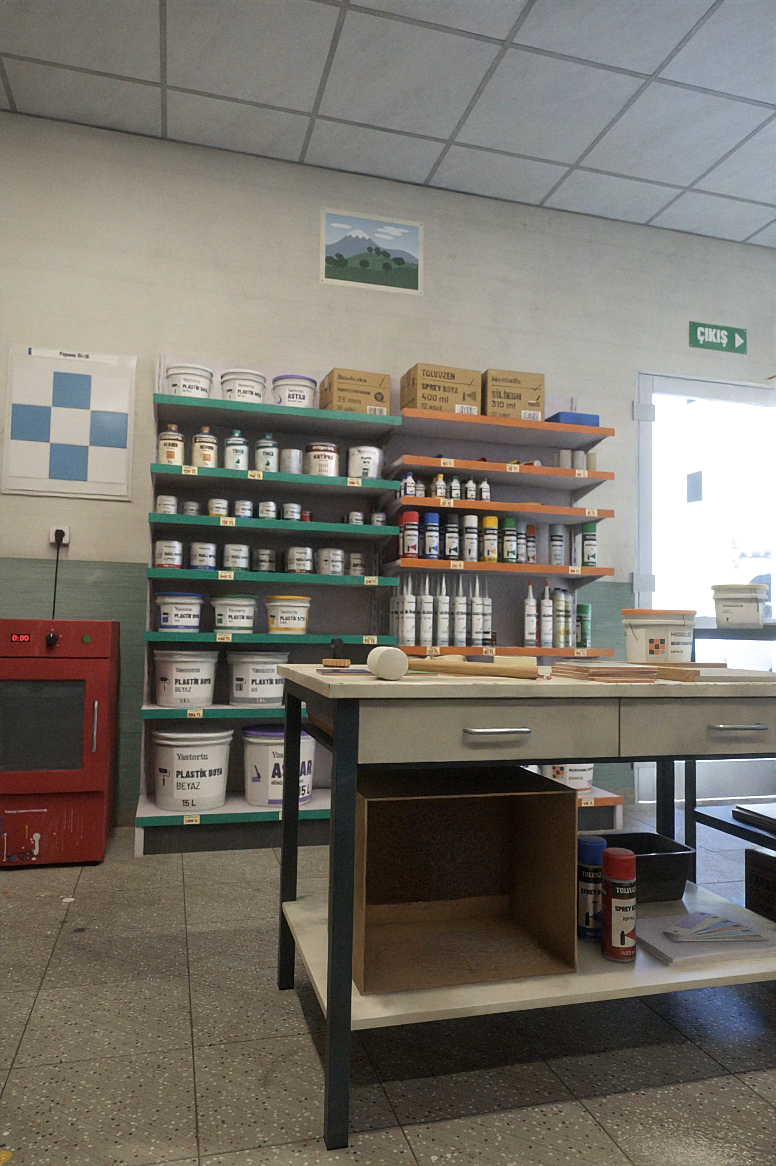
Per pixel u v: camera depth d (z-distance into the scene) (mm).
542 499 3795
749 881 2125
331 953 1281
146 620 3261
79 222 3317
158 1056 1525
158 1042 1577
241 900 2402
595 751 1424
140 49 2897
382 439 3486
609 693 1415
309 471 3253
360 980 1371
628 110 3179
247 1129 1310
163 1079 1448
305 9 2692
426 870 1715
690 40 2798
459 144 3419
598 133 3329
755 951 1564
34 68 3007
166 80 3054
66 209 3306
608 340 3977
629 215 3976
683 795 3960
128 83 3080
